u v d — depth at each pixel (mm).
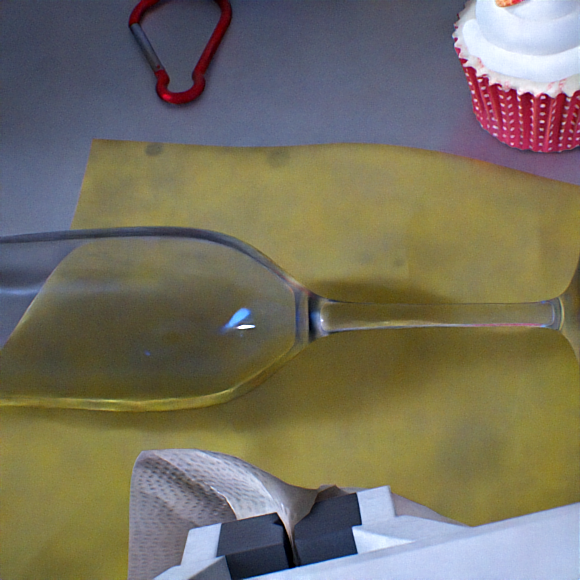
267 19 526
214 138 484
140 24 534
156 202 465
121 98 505
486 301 419
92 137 493
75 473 395
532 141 455
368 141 474
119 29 533
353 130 478
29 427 408
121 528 381
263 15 528
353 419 396
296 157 471
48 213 469
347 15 522
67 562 375
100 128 495
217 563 163
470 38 442
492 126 462
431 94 486
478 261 430
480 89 444
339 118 483
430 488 377
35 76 520
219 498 202
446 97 484
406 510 199
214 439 397
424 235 440
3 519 387
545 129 449
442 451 385
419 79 492
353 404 399
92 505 387
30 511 388
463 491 375
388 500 171
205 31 526
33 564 376
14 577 374
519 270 426
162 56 519
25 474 397
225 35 522
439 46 503
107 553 376
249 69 507
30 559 377
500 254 431
